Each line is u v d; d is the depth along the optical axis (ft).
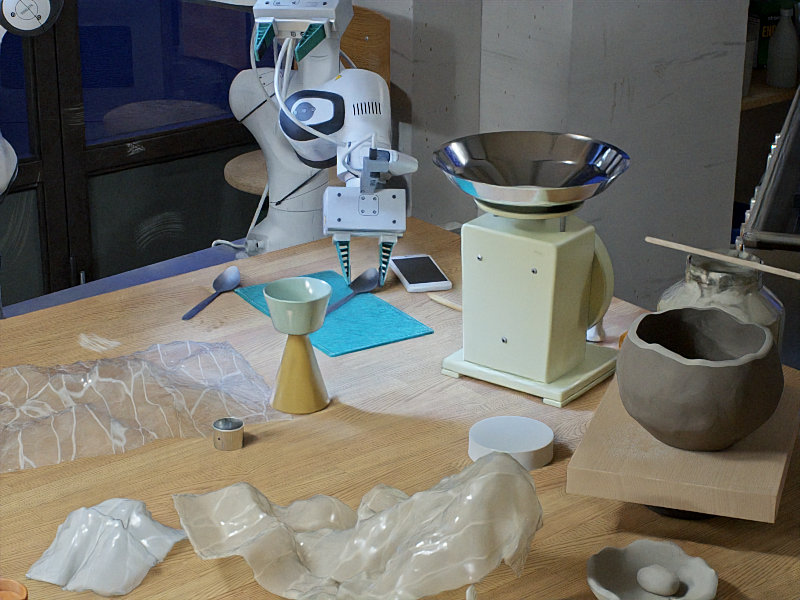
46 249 13.538
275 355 8.547
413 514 6.750
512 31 13.981
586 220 14.182
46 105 13.159
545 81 13.812
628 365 6.835
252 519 7.012
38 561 6.656
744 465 6.779
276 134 10.502
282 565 6.677
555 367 8.068
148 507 7.101
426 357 8.533
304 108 9.390
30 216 13.420
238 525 6.592
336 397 8.097
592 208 14.186
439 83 14.143
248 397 8.092
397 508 6.429
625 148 14.227
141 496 7.188
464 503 6.507
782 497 7.209
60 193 13.450
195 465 7.450
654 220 14.705
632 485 6.710
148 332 8.808
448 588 6.148
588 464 6.780
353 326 8.859
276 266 9.697
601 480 6.742
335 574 6.505
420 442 7.666
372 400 8.068
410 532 6.494
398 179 14.376
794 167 10.454
